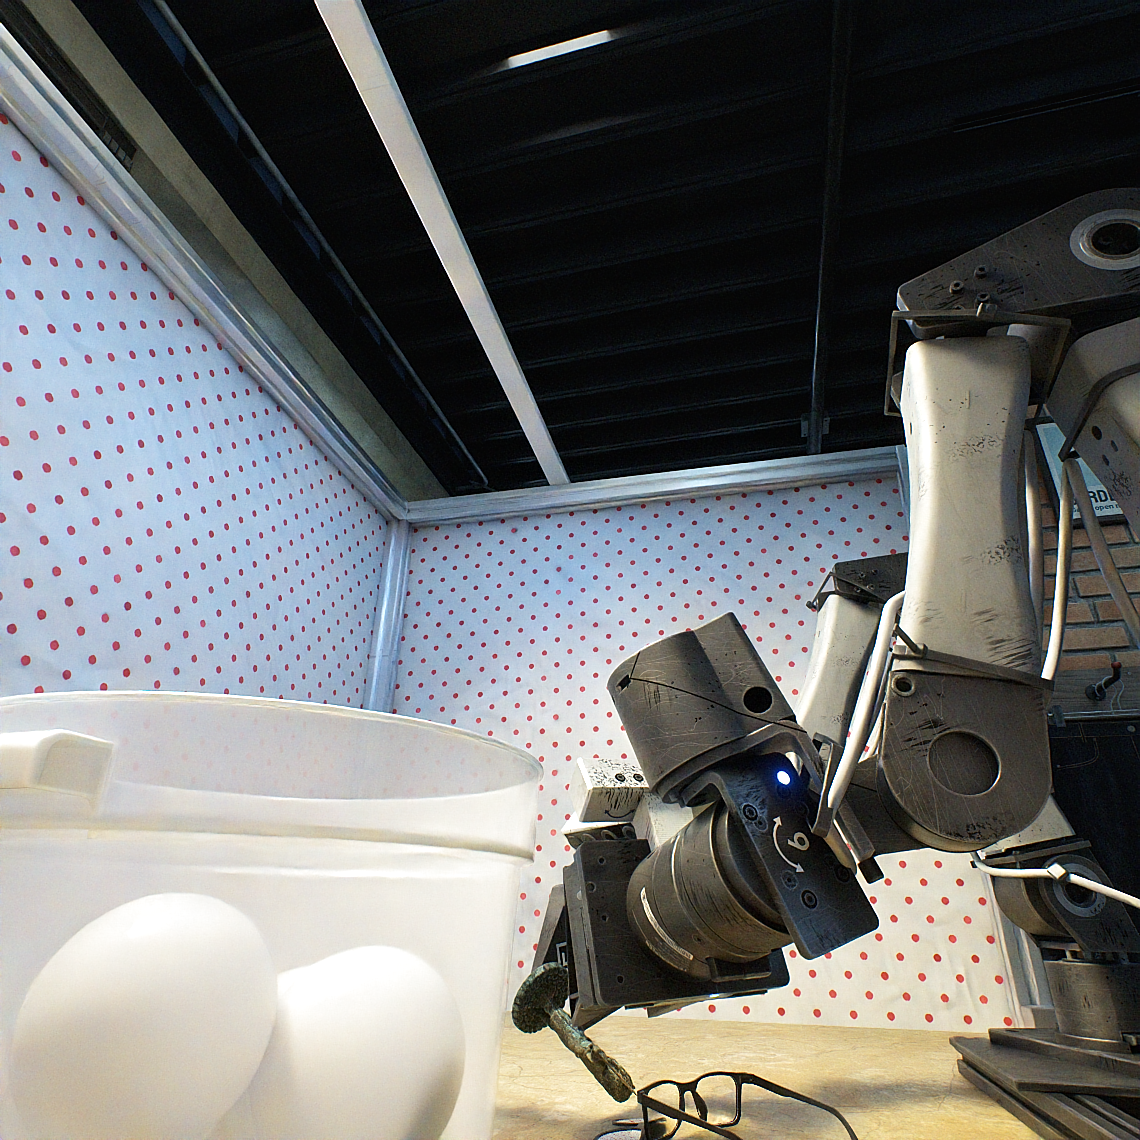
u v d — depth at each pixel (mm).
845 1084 624
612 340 2632
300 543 1135
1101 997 528
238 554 988
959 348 345
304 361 2206
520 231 2279
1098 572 2139
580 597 1310
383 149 2040
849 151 1946
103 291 805
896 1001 952
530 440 1251
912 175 2063
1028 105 1818
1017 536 304
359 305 2470
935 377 343
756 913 279
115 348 814
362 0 1674
